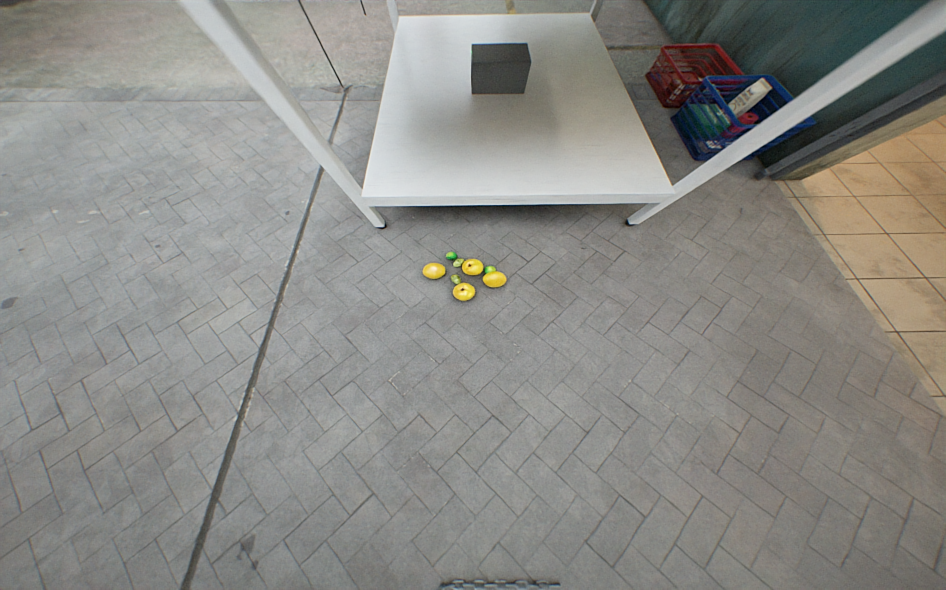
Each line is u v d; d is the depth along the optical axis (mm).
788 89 985
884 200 988
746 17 1122
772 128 494
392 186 745
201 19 316
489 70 846
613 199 754
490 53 844
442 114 885
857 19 810
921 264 869
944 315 793
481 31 1131
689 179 677
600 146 807
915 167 1060
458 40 1100
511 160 785
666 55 1209
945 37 664
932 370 725
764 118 1065
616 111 881
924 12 329
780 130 499
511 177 755
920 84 665
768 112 1032
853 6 817
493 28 1142
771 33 1034
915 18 336
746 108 1065
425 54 1054
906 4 721
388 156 799
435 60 1034
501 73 856
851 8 822
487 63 824
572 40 1089
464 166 776
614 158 784
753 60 1100
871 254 887
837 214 962
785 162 948
